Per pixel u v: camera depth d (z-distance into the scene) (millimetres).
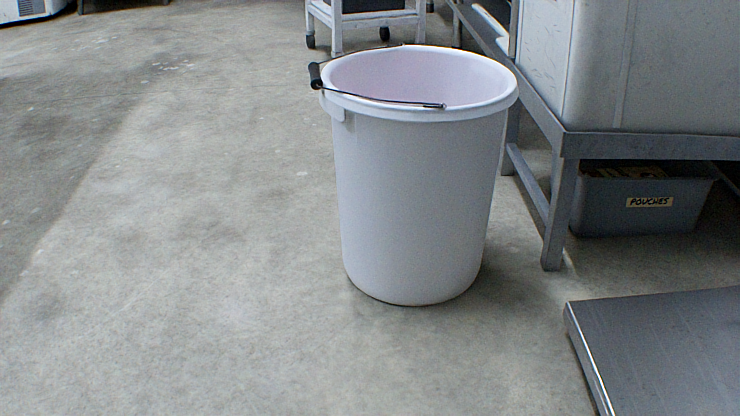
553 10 1163
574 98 1107
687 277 1242
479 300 1208
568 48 1092
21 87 2430
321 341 1114
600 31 1024
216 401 983
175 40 2891
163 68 2506
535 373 1029
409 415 960
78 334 1110
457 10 2334
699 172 1378
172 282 1261
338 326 1149
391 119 958
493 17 2227
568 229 1421
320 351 1091
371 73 1235
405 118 952
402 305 1200
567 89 1122
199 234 1417
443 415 957
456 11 2356
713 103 1096
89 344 1087
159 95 2221
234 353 1084
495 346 1093
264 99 2145
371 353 1086
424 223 1077
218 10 3423
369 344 1106
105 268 1298
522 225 1439
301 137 1866
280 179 1641
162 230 1432
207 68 2474
